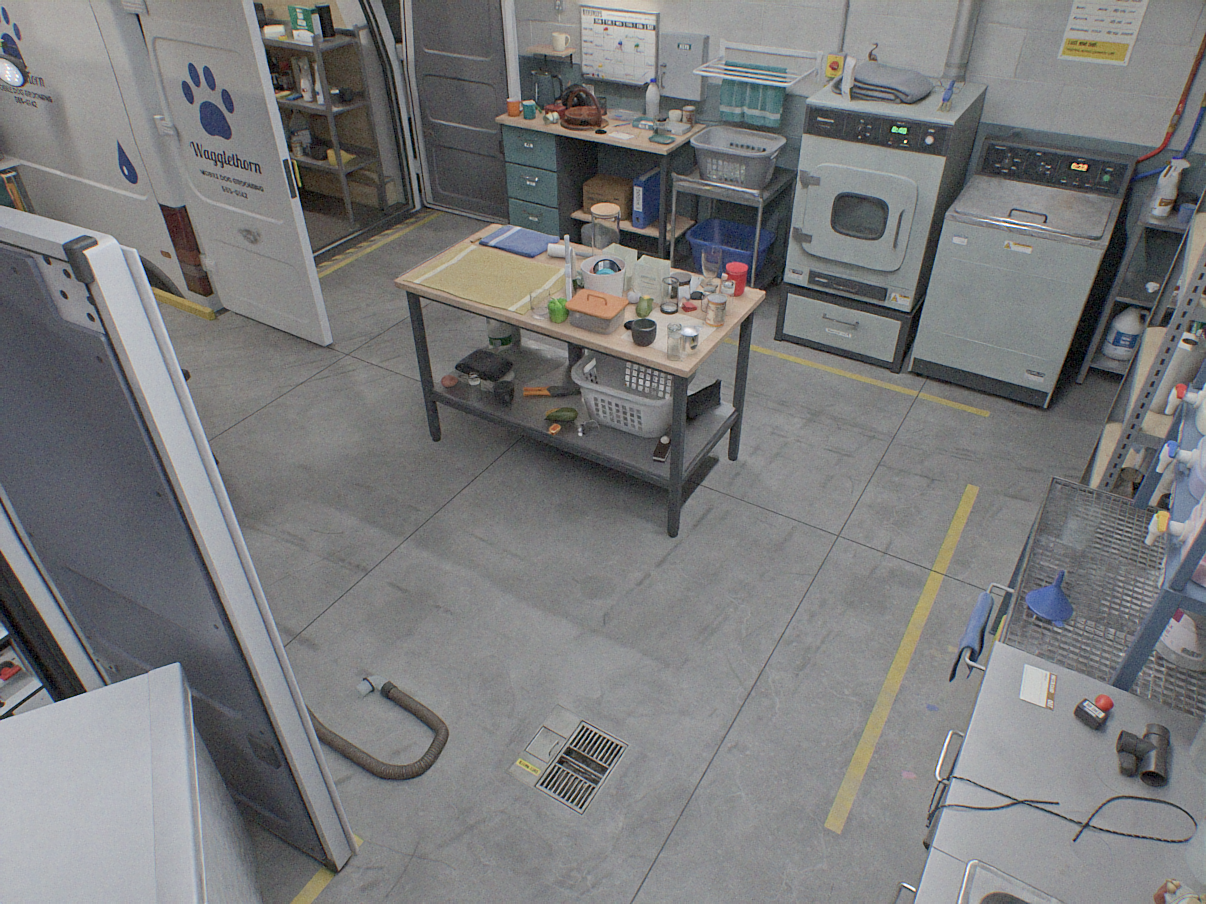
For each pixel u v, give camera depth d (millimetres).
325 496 3810
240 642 1854
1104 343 4401
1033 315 4002
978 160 4316
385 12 6013
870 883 2430
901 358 4485
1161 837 1635
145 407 1470
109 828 1683
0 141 5539
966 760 1770
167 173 4733
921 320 4310
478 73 5559
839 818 2584
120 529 1792
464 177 6105
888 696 2929
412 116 6056
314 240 6021
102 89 4678
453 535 3598
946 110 3869
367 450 4075
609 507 3726
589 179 5678
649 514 3686
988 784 1726
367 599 3317
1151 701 2047
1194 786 1717
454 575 3413
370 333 4964
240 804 2517
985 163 4304
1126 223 4259
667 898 2405
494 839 2547
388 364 4690
